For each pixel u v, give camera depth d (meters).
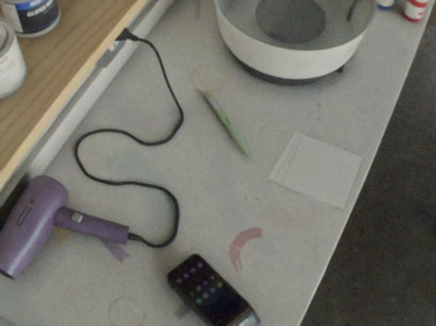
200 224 1.088
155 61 1.276
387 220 2.096
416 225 2.089
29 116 0.670
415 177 2.190
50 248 1.052
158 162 1.151
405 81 2.422
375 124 1.214
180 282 1.006
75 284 1.020
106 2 0.765
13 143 0.651
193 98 1.230
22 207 1.002
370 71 1.285
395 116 2.328
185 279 1.009
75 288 1.017
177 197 1.114
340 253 2.027
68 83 0.696
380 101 1.245
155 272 1.039
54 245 1.056
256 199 1.118
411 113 2.340
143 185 1.119
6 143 0.651
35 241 0.995
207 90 1.241
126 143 1.170
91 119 1.195
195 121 1.201
